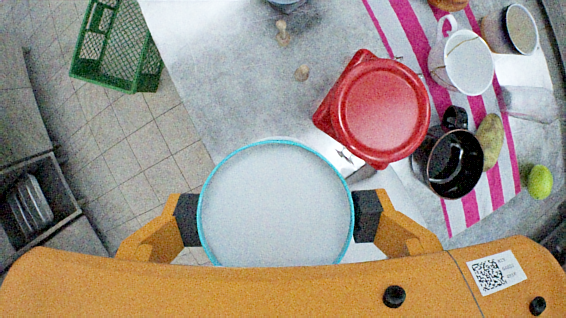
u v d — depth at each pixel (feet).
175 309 0.214
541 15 3.577
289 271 0.254
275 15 1.352
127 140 4.606
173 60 1.424
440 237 1.592
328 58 1.393
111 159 4.693
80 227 4.367
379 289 0.228
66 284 0.219
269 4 1.339
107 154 4.676
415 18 1.307
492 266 0.227
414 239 0.308
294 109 1.460
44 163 4.164
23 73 3.735
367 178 1.421
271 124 1.483
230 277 0.247
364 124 1.054
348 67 1.123
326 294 0.229
